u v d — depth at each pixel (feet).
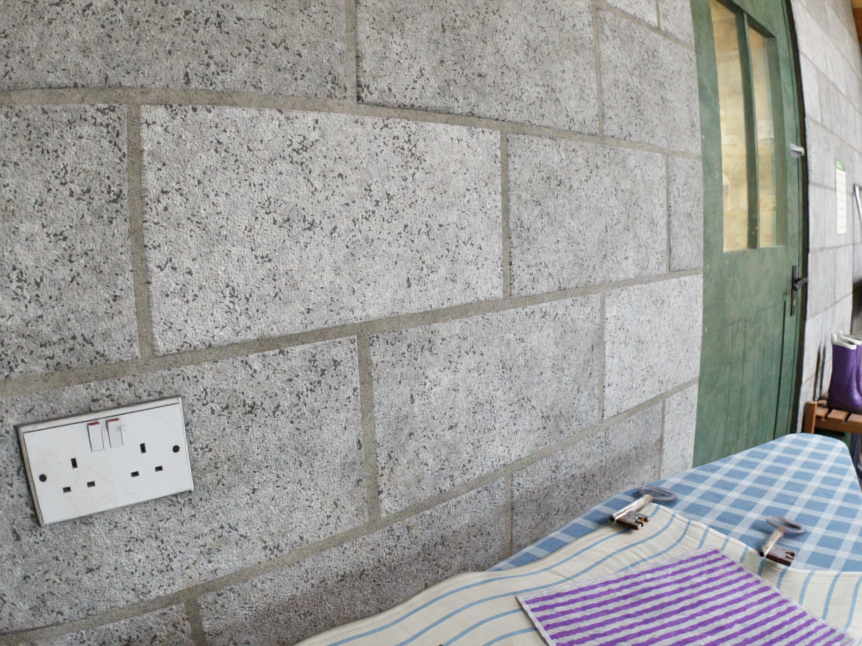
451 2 2.225
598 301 3.052
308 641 1.654
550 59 2.647
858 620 1.391
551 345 2.817
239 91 1.717
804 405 6.329
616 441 3.306
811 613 1.514
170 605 1.684
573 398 2.979
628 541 2.167
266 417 1.877
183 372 1.685
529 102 2.570
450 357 2.389
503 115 2.466
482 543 2.622
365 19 1.975
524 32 2.517
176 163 1.611
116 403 1.555
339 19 1.914
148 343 1.611
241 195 1.756
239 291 1.781
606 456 3.249
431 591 1.924
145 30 1.496
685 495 2.509
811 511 2.187
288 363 1.917
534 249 2.670
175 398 1.655
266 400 1.873
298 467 1.969
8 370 1.344
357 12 1.954
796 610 1.553
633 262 3.255
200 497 1.740
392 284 2.166
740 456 2.866
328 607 2.088
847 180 7.455
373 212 2.083
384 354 2.171
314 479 2.015
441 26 2.203
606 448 3.239
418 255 2.234
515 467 2.729
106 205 1.493
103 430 1.502
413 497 2.323
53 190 1.390
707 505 2.390
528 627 1.702
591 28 2.851
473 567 2.598
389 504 2.245
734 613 1.616
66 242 1.429
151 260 1.592
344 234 2.013
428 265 2.271
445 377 2.380
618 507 2.462
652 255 3.397
